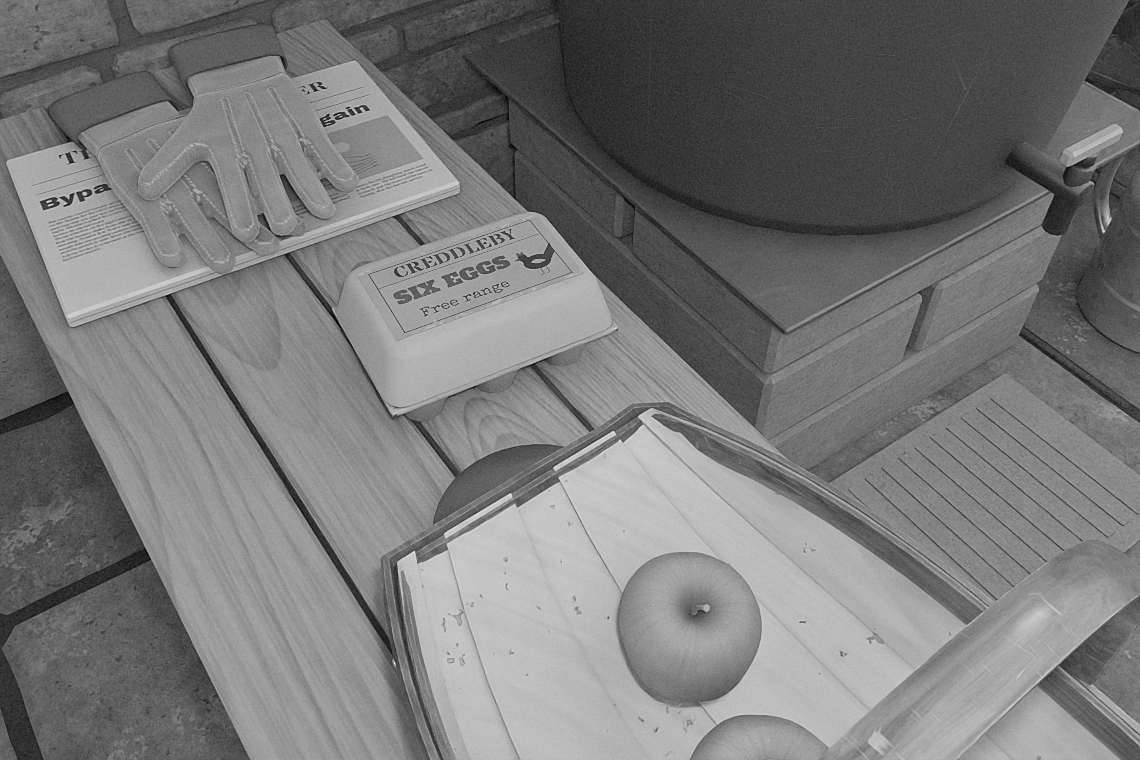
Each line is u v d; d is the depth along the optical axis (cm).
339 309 66.1
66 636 105.2
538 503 49.0
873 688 48.9
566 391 67.4
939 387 126.7
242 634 55.5
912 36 78.3
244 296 73.0
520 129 120.0
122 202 76.7
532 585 48.5
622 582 50.3
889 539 46.8
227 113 79.1
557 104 110.5
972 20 77.6
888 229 95.7
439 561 46.6
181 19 106.7
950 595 45.3
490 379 63.7
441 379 61.9
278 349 69.6
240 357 69.1
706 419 65.7
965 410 124.2
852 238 96.1
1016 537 112.1
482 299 62.7
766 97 84.7
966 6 76.5
